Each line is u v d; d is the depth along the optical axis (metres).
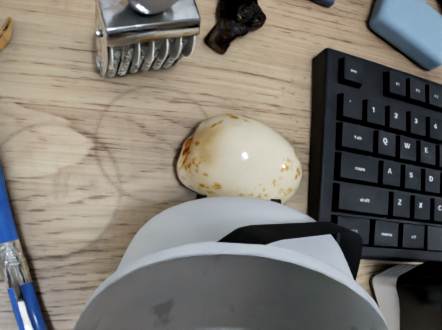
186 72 0.227
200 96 0.227
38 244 0.183
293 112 0.245
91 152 0.201
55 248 0.185
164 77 0.222
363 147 0.231
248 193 0.190
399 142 0.242
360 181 0.229
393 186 0.236
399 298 0.210
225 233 0.100
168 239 0.102
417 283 0.196
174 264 0.069
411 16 0.272
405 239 0.232
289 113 0.244
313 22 0.267
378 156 0.238
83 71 0.208
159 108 0.218
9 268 0.165
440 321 0.183
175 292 0.061
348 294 0.069
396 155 0.242
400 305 0.210
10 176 0.185
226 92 0.233
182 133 0.219
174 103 0.221
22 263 0.170
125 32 0.158
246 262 0.068
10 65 0.195
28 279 0.170
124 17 0.157
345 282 0.073
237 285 0.062
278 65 0.249
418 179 0.242
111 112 0.208
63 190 0.192
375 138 0.238
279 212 0.115
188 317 0.055
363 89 0.245
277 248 0.073
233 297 0.059
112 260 0.193
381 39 0.286
